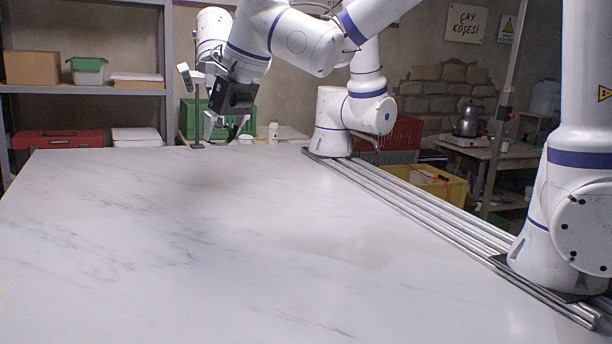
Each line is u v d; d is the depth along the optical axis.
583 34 0.618
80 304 0.756
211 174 1.567
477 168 3.850
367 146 2.837
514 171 4.073
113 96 2.502
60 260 0.898
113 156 1.710
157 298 0.792
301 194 1.420
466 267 0.996
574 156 0.645
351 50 0.937
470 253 1.050
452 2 3.226
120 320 0.722
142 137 2.243
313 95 3.014
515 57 2.212
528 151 3.254
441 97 3.478
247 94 0.942
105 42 2.401
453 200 2.491
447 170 3.723
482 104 3.675
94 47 2.387
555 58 3.834
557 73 3.906
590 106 0.630
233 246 1.019
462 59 3.421
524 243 0.910
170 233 1.063
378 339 0.721
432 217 1.212
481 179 3.069
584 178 0.639
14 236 0.987
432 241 1.126
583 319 0.796
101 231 1.046
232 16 2.643
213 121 0.932
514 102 3.785
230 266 0.926
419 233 1.172
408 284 0.904
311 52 0.800
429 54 3.284
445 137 3.355
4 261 0.877
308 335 0.719
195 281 0.858
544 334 0.764
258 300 0.809
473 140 3.218
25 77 1.930
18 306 0.737
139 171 1.541
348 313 0.788
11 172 2.085
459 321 0.787
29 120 2.371
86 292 0.793
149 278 0.856
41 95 2.357
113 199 1.258
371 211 1.311
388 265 0.980
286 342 0.698
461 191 2.495
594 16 0.601
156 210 1.200
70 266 0.878
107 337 0.678
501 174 3.824
